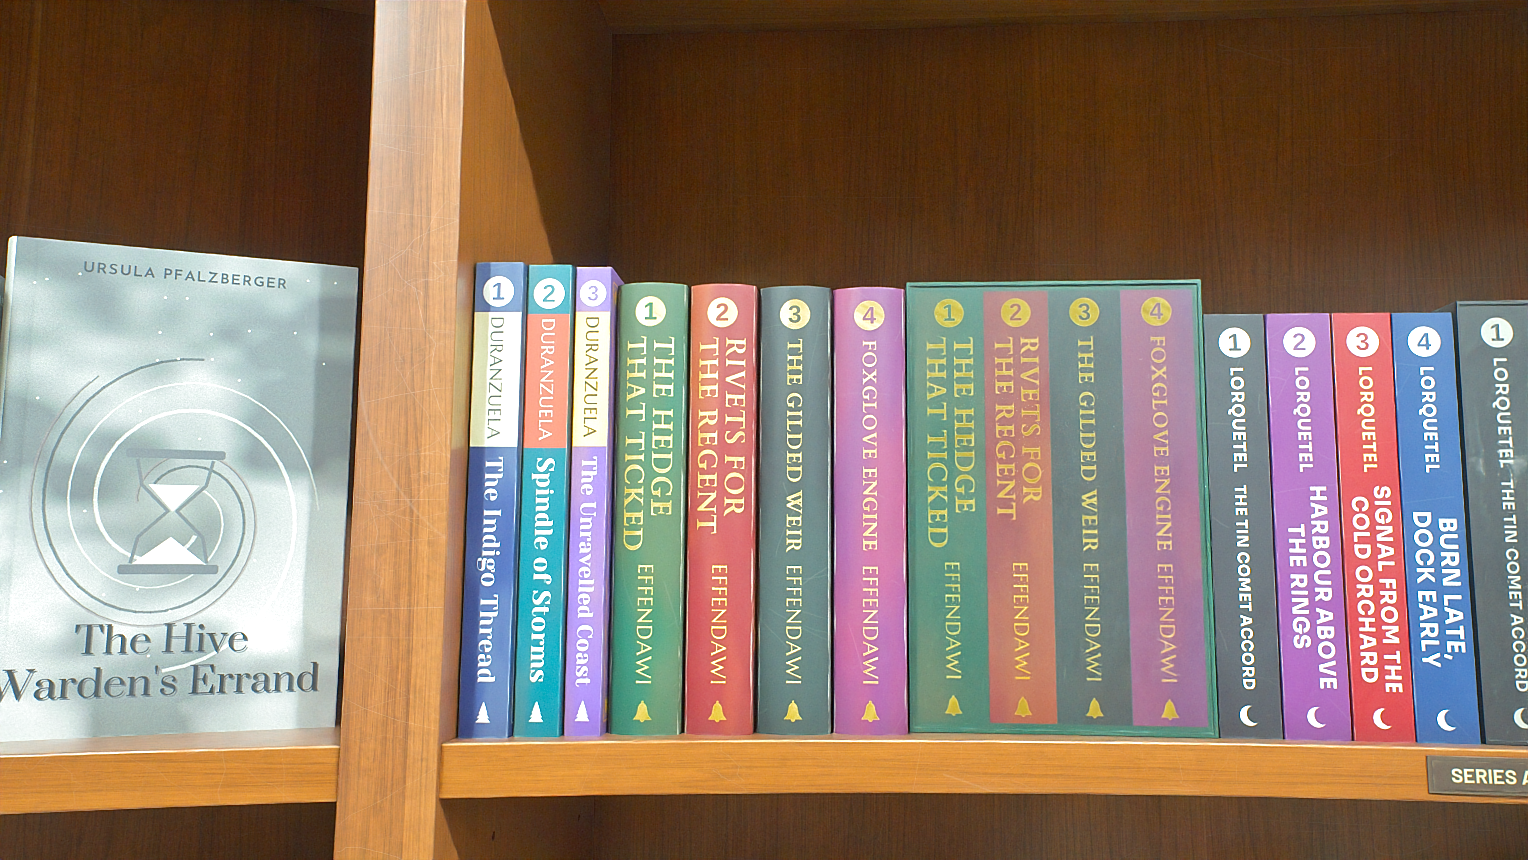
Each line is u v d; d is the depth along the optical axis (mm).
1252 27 905
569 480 578
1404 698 572
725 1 880
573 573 570
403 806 527
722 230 911
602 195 895
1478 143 884
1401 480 586
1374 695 573
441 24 570
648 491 577
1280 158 891
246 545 588
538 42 708
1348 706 573
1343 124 892
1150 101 903
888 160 910
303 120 885
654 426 581
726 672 568
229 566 585
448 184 562
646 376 584
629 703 566
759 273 906
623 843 862
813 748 552
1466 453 584
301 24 892
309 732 572
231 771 522
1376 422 588
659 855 859
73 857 787
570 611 567
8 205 815
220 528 585
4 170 816
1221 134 896
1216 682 579
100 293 579
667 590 573
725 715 566
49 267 573
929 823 850
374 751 528
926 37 919
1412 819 831
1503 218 876
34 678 553
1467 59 892
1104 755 557
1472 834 828
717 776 547
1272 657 578
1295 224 885
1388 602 578
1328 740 572
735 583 574
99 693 561
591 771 542
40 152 825
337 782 528
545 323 580
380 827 525
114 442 574
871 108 915
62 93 833
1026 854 844
